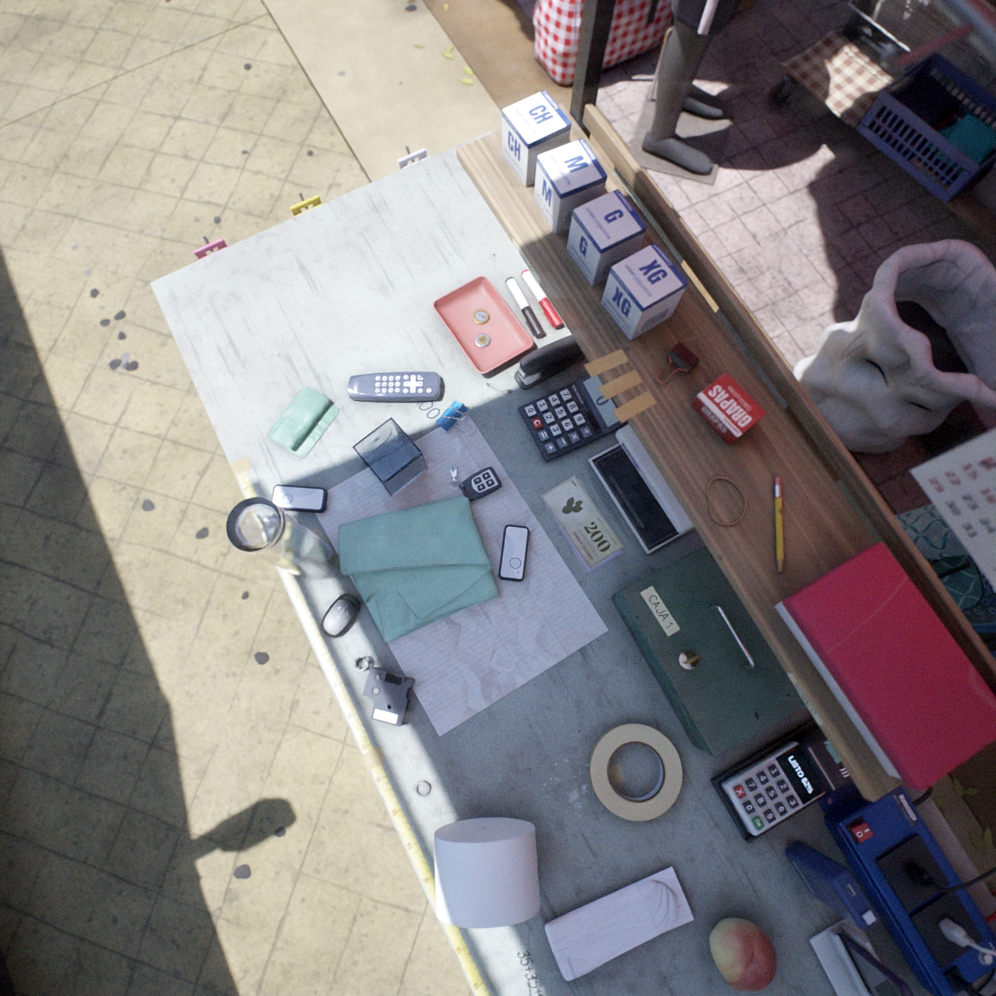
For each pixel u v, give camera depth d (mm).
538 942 868
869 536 702
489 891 769
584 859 894
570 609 982
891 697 608
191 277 1144
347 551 992
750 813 872
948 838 892
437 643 972
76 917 1555
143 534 1803
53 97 2223
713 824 902
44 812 1618
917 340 1321
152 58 2260
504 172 833
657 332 770
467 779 923
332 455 1052
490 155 840
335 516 1025
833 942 849
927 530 1218
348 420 1067
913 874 816
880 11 1939
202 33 2286
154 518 1814
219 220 2068
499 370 1087
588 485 1033
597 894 882
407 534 991
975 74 1840
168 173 2123
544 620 978
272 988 1511
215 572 1772
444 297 1102
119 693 1692
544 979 856
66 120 2193
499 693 952
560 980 855
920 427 1548
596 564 997
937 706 605
